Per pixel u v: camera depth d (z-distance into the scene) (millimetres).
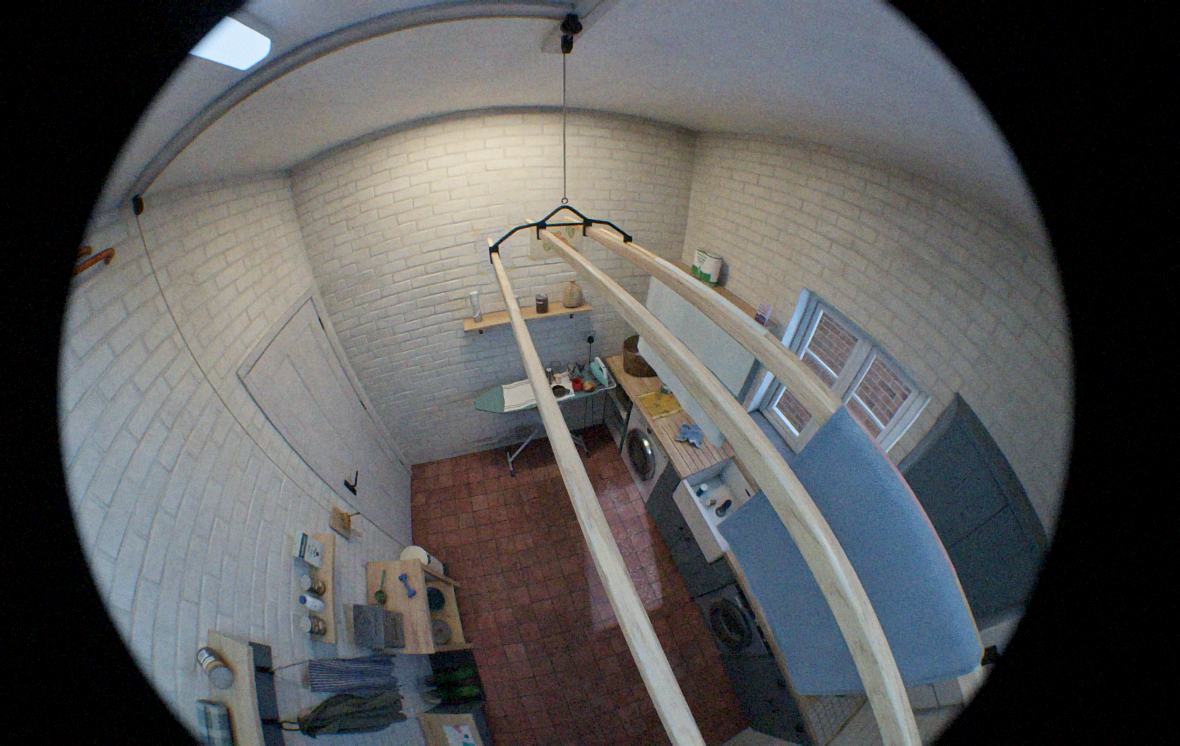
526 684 1290
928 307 426
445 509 2382
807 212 885
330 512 1061
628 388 2234
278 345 918
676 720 87
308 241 1090
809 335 1268
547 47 363
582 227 766
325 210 1025
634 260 563
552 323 2146
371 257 1365
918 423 549
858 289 772
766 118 620
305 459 1019
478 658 1421
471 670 1309
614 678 1324
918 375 537
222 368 519
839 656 130
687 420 1986
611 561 186
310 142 557
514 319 438
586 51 407
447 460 2786
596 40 336
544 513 2403
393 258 1430
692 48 293
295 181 793
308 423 1134
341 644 676
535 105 1024
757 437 198
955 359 334
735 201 1320
